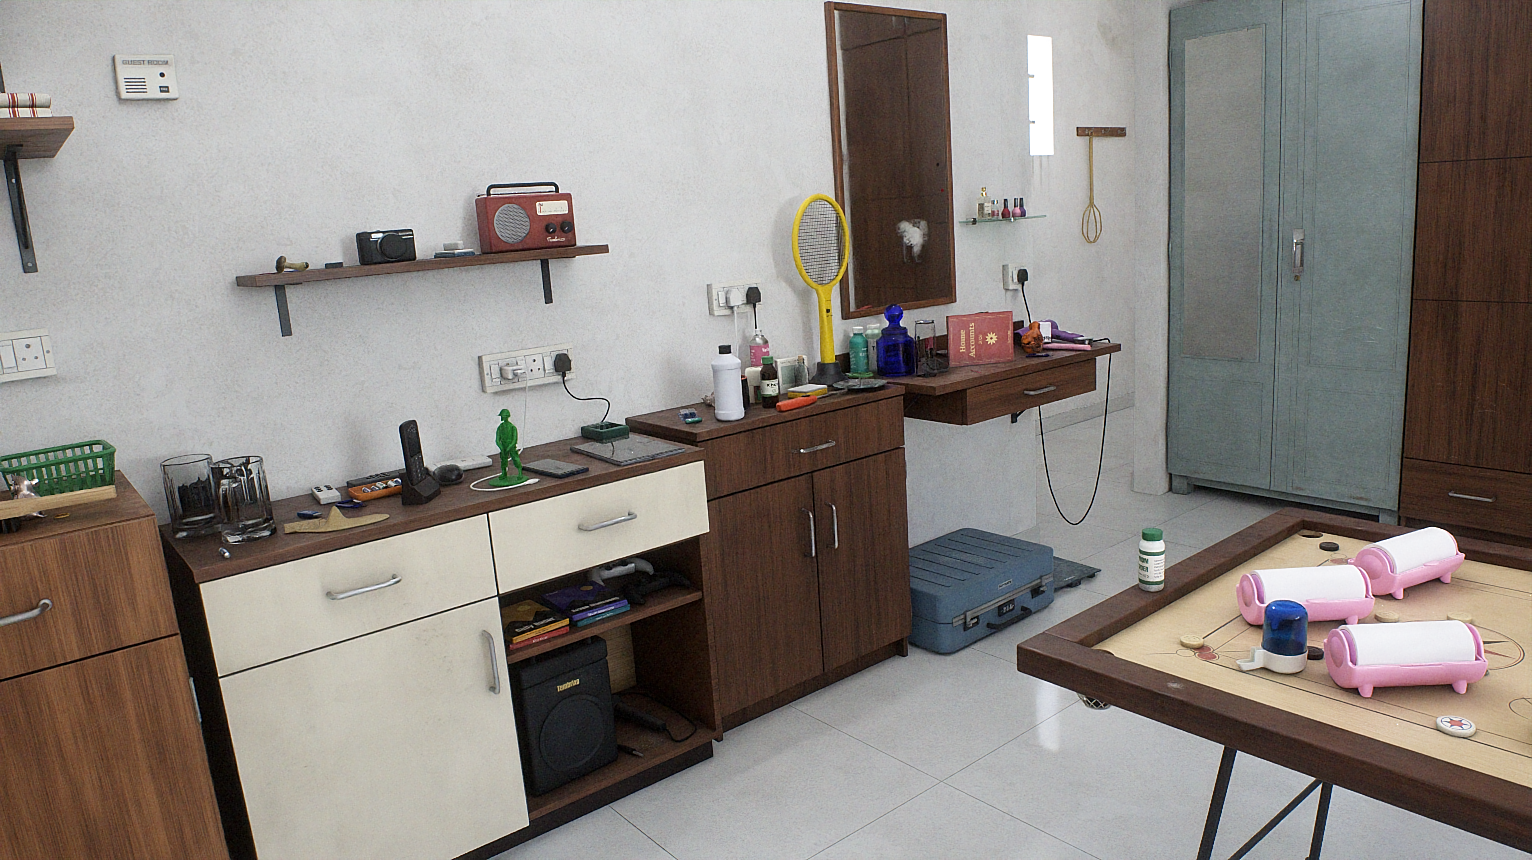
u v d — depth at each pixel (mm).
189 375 1946
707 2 2587
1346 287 3583
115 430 1876
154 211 1873
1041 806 2157
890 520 2794
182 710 1577
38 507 1501
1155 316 4156
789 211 2841
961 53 3203
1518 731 1136
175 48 1859
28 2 1704
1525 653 1320
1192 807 2107
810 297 2928
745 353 2804
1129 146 5803
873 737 2499
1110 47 5577
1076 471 4771
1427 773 1038
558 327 2437
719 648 2466
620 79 2459
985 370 2915
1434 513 3467
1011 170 3426
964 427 3431
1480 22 3085
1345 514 3875
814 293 2936
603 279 2498
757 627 2535
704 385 2730
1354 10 3383
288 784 1770
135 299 1871
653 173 2550
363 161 2104
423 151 2181
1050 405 5611
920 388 2759
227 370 1989
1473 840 1908
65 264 1792
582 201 2436
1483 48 3093
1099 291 5780
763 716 2645
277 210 2010
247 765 1722
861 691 2745
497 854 2119
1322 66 3502
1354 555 1724
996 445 3552
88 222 1807
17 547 1411
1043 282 5438
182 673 1571
